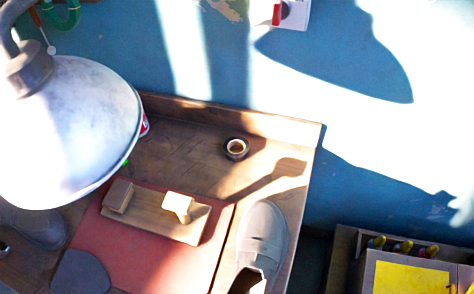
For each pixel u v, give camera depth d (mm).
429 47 450
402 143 648
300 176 677
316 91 609
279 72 598
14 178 247
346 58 525
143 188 650
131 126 309
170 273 551
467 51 427
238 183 672
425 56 466
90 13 596
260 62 592
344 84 573
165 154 726
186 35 586
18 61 226
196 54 620
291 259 566
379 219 949
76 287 526
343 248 943
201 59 627
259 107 696
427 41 443
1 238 590
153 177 688
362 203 899
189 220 592
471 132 554
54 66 259
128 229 607
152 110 790
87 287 526
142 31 605
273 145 731
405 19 428
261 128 725
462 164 636
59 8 602
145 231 605
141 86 752
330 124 672
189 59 636
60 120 250
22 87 234
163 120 792
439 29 418
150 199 634
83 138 262
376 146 683
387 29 453
